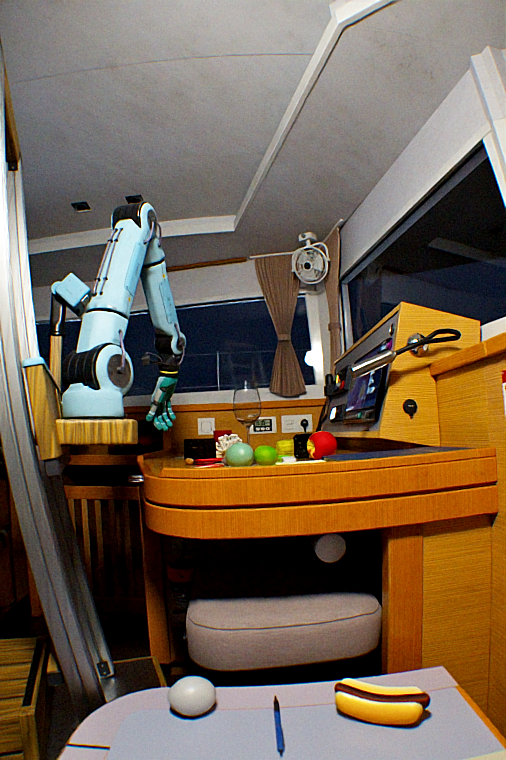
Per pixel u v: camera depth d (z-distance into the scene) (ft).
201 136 4.815
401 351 3.085
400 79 3.349
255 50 3.537
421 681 1.939
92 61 3.503
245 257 7.667
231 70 3.785
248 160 5.352
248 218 6.195
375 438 3.504
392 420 3.243
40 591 1.934
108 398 2.553
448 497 2.338
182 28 3.239
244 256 7.645
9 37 3.079
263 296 7.639
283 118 4.122
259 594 2.771
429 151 3.952
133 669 3.283
